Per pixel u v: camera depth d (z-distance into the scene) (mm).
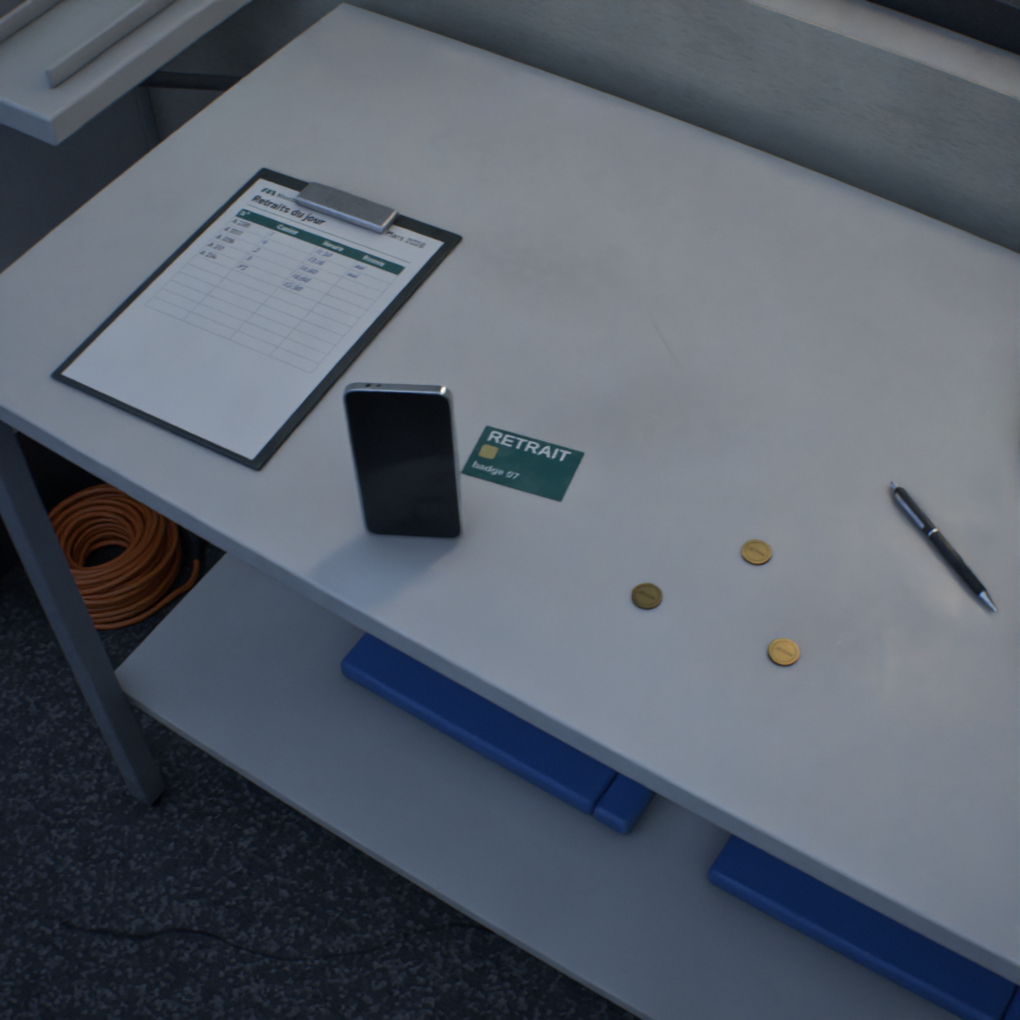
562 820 1692
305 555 1171
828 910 1578
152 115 2084
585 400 1264
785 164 1454
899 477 1202
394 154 1480
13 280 1385
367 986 1827
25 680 2125
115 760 1915
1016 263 1359
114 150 2049
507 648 1111
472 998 1814
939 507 1181
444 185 1446
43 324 1345
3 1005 1812
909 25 1367
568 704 1080
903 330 1306
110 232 1422
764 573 1147
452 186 1445
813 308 1326
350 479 1217
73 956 1856
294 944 1865
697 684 1087
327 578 1156
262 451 1234
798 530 1171
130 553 2166
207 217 1430
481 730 1735
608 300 1338
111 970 1844
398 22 1631
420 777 1732
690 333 1310
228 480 1221
